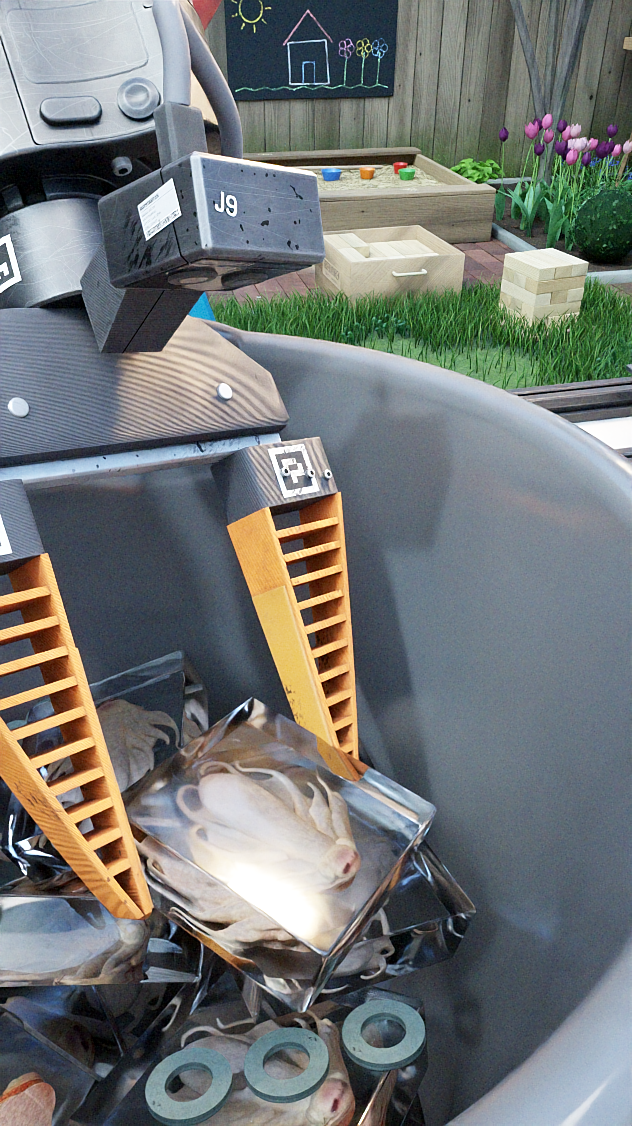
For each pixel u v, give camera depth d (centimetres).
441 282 335.7
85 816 23.0
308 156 484.7
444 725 35.4
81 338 26.2
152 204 21.1
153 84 25.1
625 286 364.6
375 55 479.8
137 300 24.3
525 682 30.4
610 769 23.9
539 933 26.6
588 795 25.2
